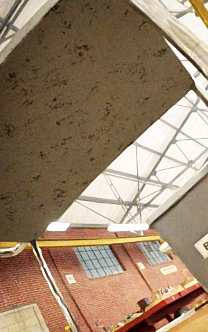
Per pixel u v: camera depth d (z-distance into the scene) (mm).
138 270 11804
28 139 529
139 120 737
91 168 755
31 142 541
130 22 488
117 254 11541
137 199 13356
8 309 5562
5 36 4861
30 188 639
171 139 12683
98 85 559
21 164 562
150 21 295
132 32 510
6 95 419
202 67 257
